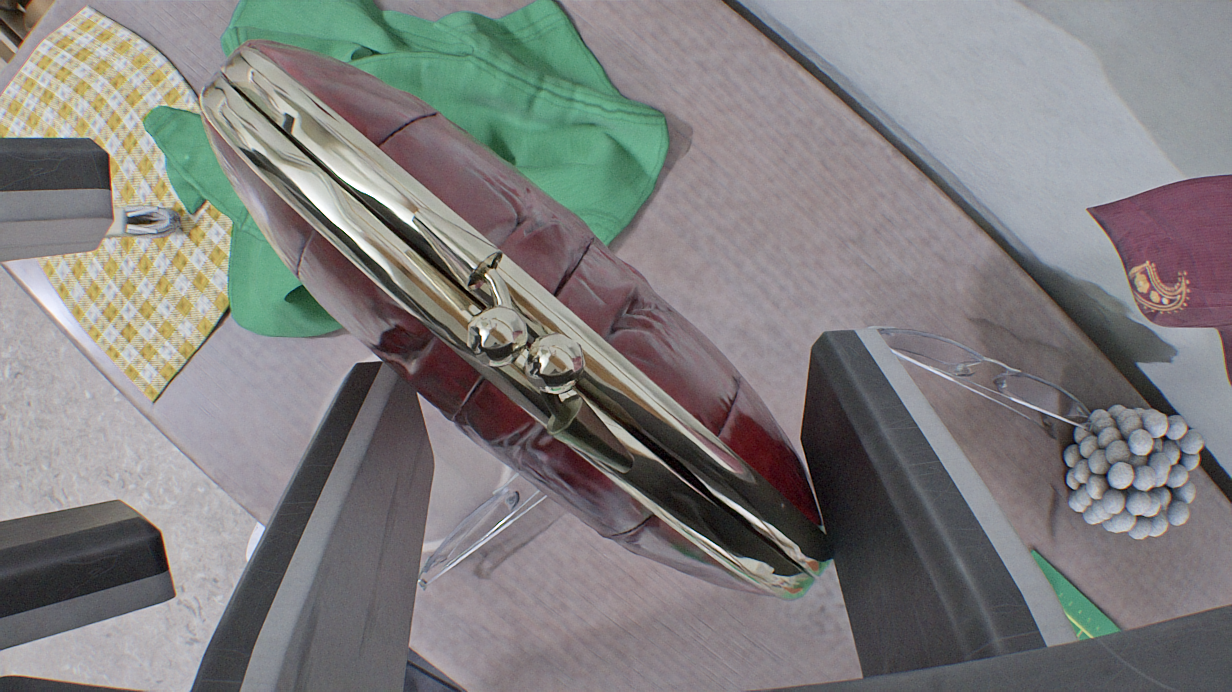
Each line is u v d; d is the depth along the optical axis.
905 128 0.389
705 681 0.375
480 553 0.369
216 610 1.155
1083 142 0.285
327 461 0.080
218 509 1.152
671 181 0.370
